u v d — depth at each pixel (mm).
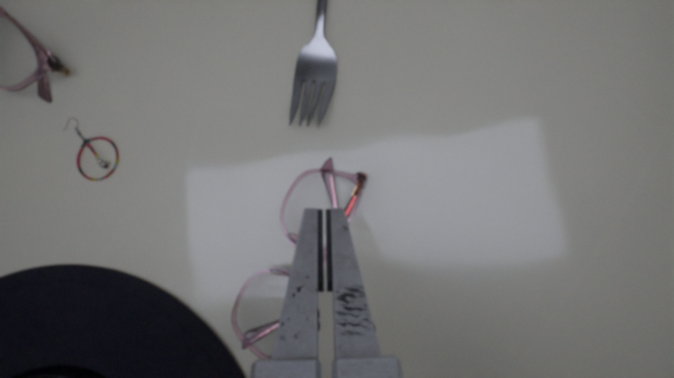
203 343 290
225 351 289
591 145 284
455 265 286
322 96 303
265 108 306
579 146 285
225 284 298
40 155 318
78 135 315
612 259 277
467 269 285
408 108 297
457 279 285
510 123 290
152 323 294
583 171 283
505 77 292
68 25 325
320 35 300
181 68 314
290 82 306
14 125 322
